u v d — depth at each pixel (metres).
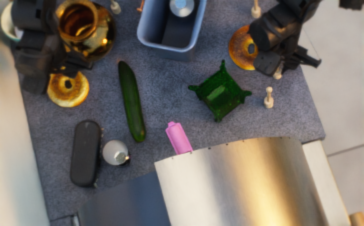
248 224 1.019
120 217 1.079
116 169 1.368
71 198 1.363
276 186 1.072
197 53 1.417
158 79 1.412
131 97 1.368
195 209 1.018
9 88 1.369
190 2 1.396
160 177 1.039
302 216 1.082
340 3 1.395
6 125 1.272
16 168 1.253
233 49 1.382
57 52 1.207
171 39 1.430
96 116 1.407
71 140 1.399
